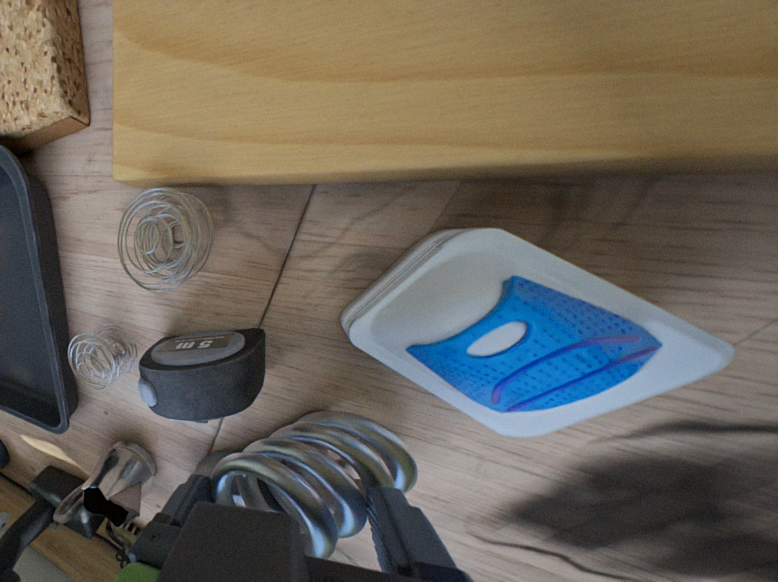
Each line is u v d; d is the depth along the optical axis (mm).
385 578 67
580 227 88
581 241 89
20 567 416
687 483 103
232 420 194
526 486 129
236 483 175
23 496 499
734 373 87
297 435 142
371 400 143
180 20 90
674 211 79
